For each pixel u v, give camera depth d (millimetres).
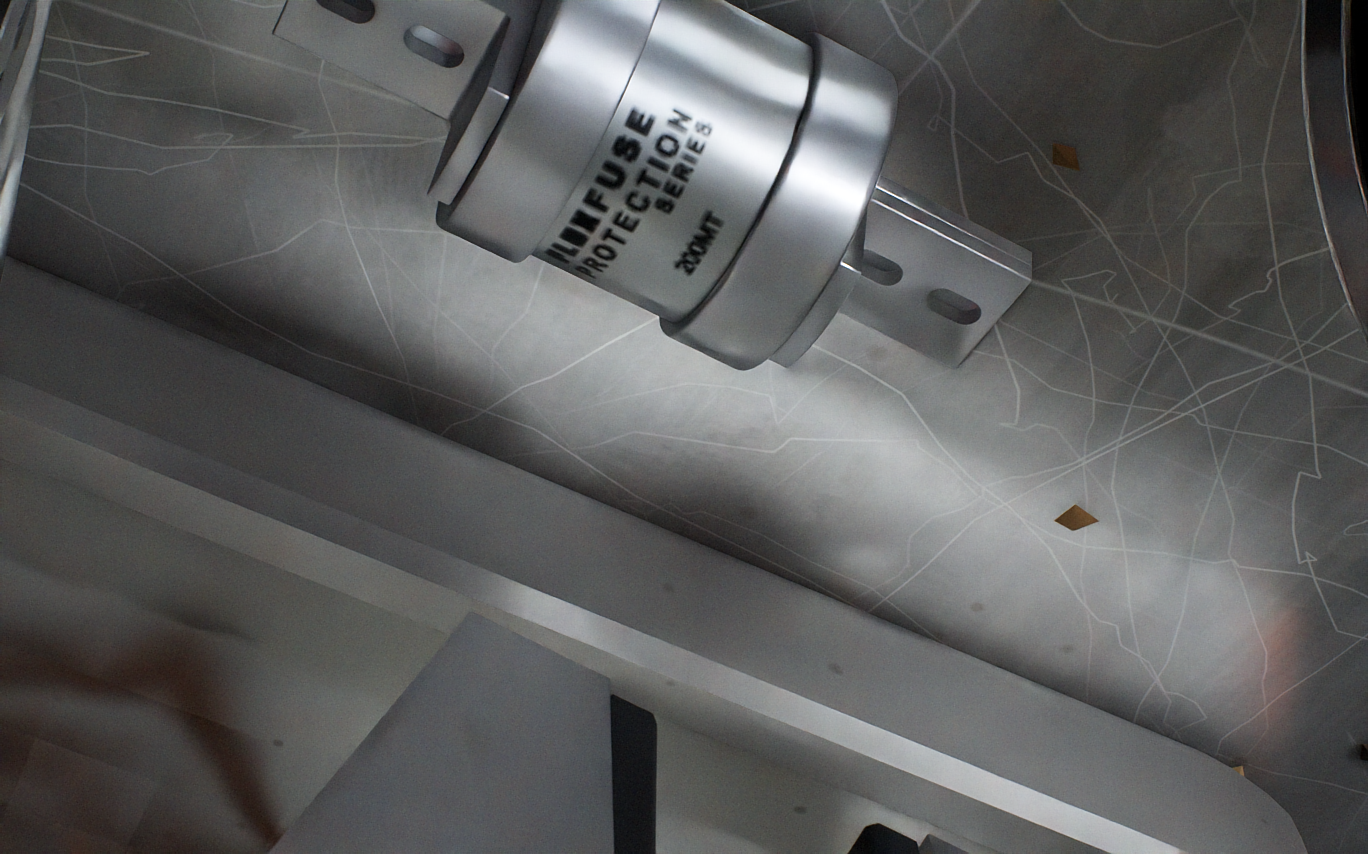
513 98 160
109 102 200
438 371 218
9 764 267
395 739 53
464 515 211
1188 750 240
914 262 180
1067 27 182
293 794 265
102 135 203
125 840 276
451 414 222
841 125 167
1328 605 226
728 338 173
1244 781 238
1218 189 192
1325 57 161
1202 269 198
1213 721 241
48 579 242
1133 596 229
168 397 204
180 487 191
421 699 56
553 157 162
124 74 198
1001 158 192
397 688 248
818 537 228
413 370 219
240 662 248
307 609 240
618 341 213
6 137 104
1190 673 236
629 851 56
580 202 166
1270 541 221
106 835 275
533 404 220
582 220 167
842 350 210
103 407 198
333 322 216
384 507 206
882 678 222
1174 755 235
